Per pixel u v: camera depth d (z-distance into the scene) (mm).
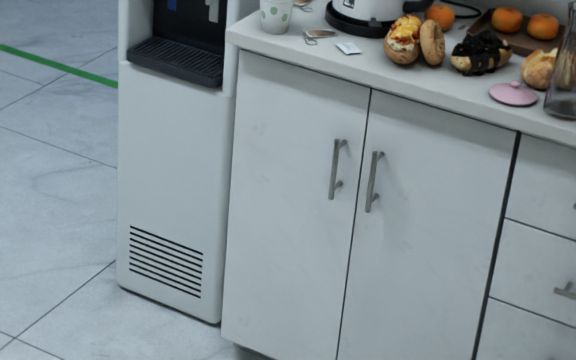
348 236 2482
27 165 3533
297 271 2589
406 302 2478
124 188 2858
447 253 2377
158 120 2717
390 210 2403
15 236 3200
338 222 2480
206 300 2876
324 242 2520
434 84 2225
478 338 2449
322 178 2454
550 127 2117
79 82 4046
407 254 2426
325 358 2653
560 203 2208
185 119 2676
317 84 2365
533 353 2374
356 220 2455
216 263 2813
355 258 2496
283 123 2445
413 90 2224
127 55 2668
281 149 2475
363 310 2543
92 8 4620
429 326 2474
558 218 2223
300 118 2419
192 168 2725
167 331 2891
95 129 3762
